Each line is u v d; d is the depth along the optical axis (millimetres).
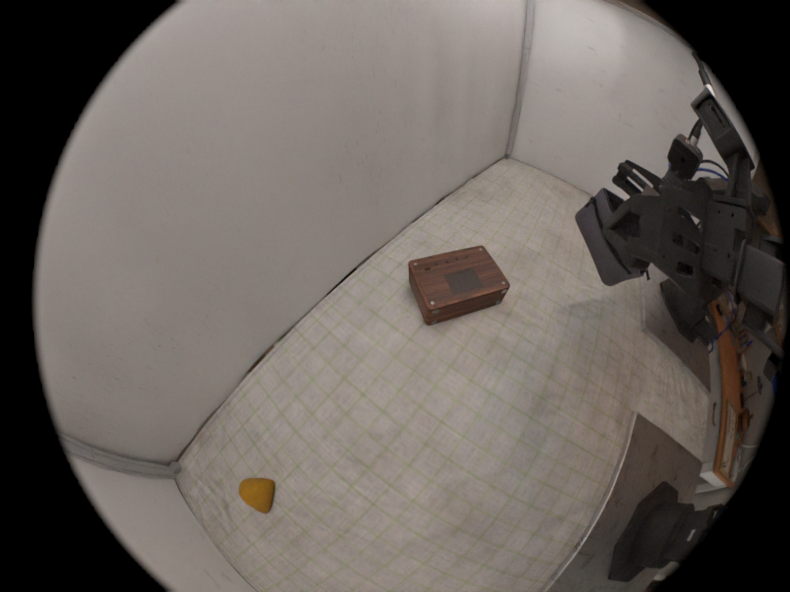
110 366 79
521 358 306
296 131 181
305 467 222
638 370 269
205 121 95
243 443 229
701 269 54
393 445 246
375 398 281
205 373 216
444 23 179
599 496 165
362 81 190
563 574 89
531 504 185
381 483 217
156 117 52
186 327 177
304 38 102
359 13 106
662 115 210
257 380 288
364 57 164
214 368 230
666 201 52
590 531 125
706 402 170
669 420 195
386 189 355
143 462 105
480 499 199
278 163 188
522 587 98
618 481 161
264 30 67
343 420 263
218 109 98
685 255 57
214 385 235
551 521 162
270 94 129
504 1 168
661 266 64
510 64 389
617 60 189
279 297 289
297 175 217
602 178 558
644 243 70
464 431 253
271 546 140
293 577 111
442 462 232
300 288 316
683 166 95
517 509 184
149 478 100
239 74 89
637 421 207
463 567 139
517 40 322
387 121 264
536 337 324
